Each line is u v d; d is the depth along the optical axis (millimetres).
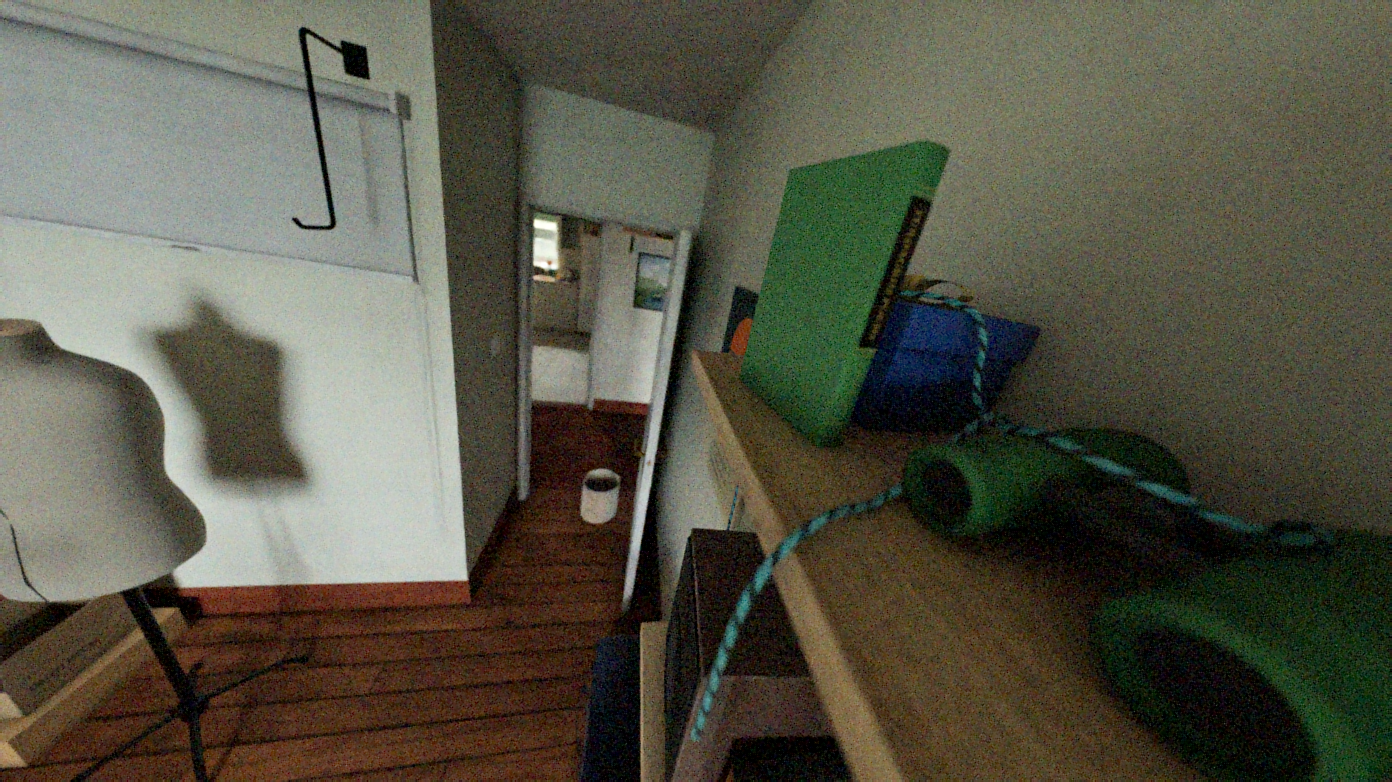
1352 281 159
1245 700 86
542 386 4088
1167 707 97
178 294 1081
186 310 1099
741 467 198
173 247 996
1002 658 110
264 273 1099
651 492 2560
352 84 973
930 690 97
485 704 1385
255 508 1376
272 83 937
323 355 1215
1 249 974
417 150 1051
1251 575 105
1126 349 228
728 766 355
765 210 927
